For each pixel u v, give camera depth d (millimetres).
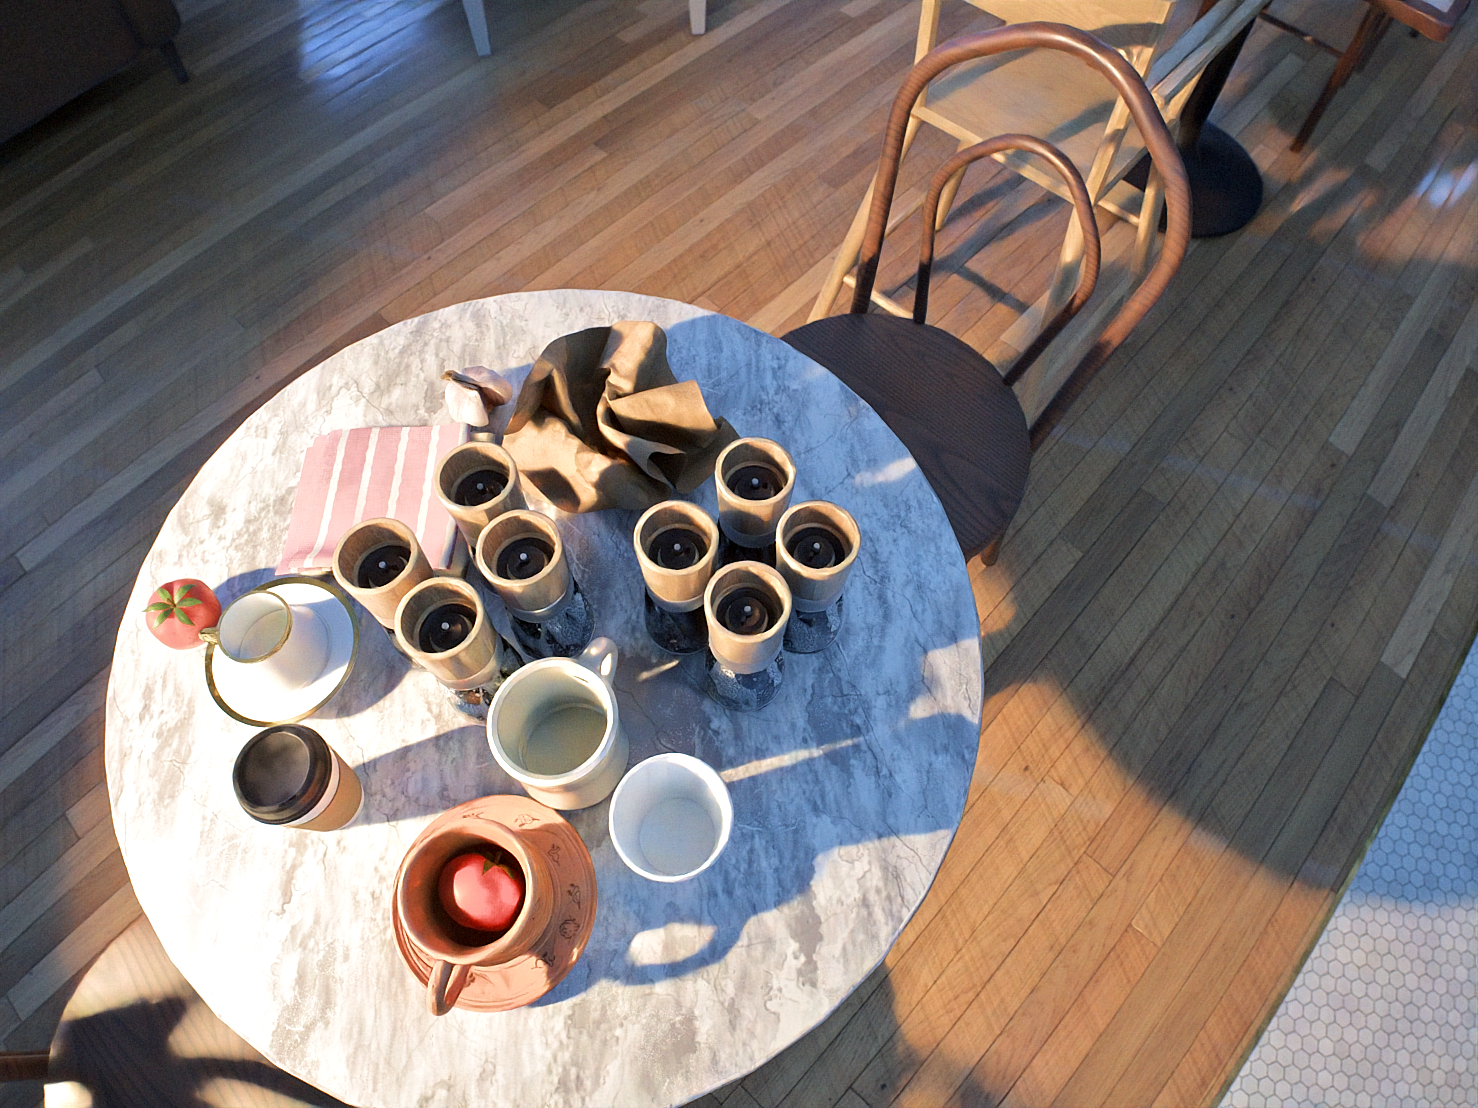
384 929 608
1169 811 1382
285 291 1863
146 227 1959
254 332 1810
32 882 1297
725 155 2067
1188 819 1376
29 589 1532
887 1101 1193
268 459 786
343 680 669
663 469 767
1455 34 2457
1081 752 1426
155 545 745
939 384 1199
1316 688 1477
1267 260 1945
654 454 774
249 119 2135
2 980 1223
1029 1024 1239
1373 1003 1240
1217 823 1372
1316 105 2011
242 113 2146
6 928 1260
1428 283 1934
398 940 590
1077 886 1329
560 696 643
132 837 631
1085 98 1331
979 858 1349
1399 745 1429
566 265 1900
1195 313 1864
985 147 998
